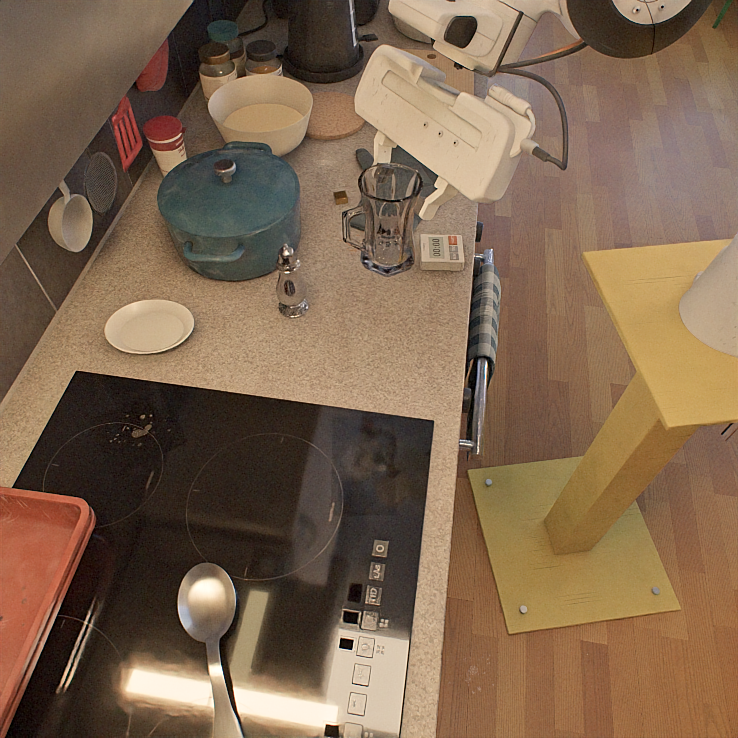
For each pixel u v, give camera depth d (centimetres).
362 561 70.2
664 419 82.0
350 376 86.4
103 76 18.1
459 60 53.6
